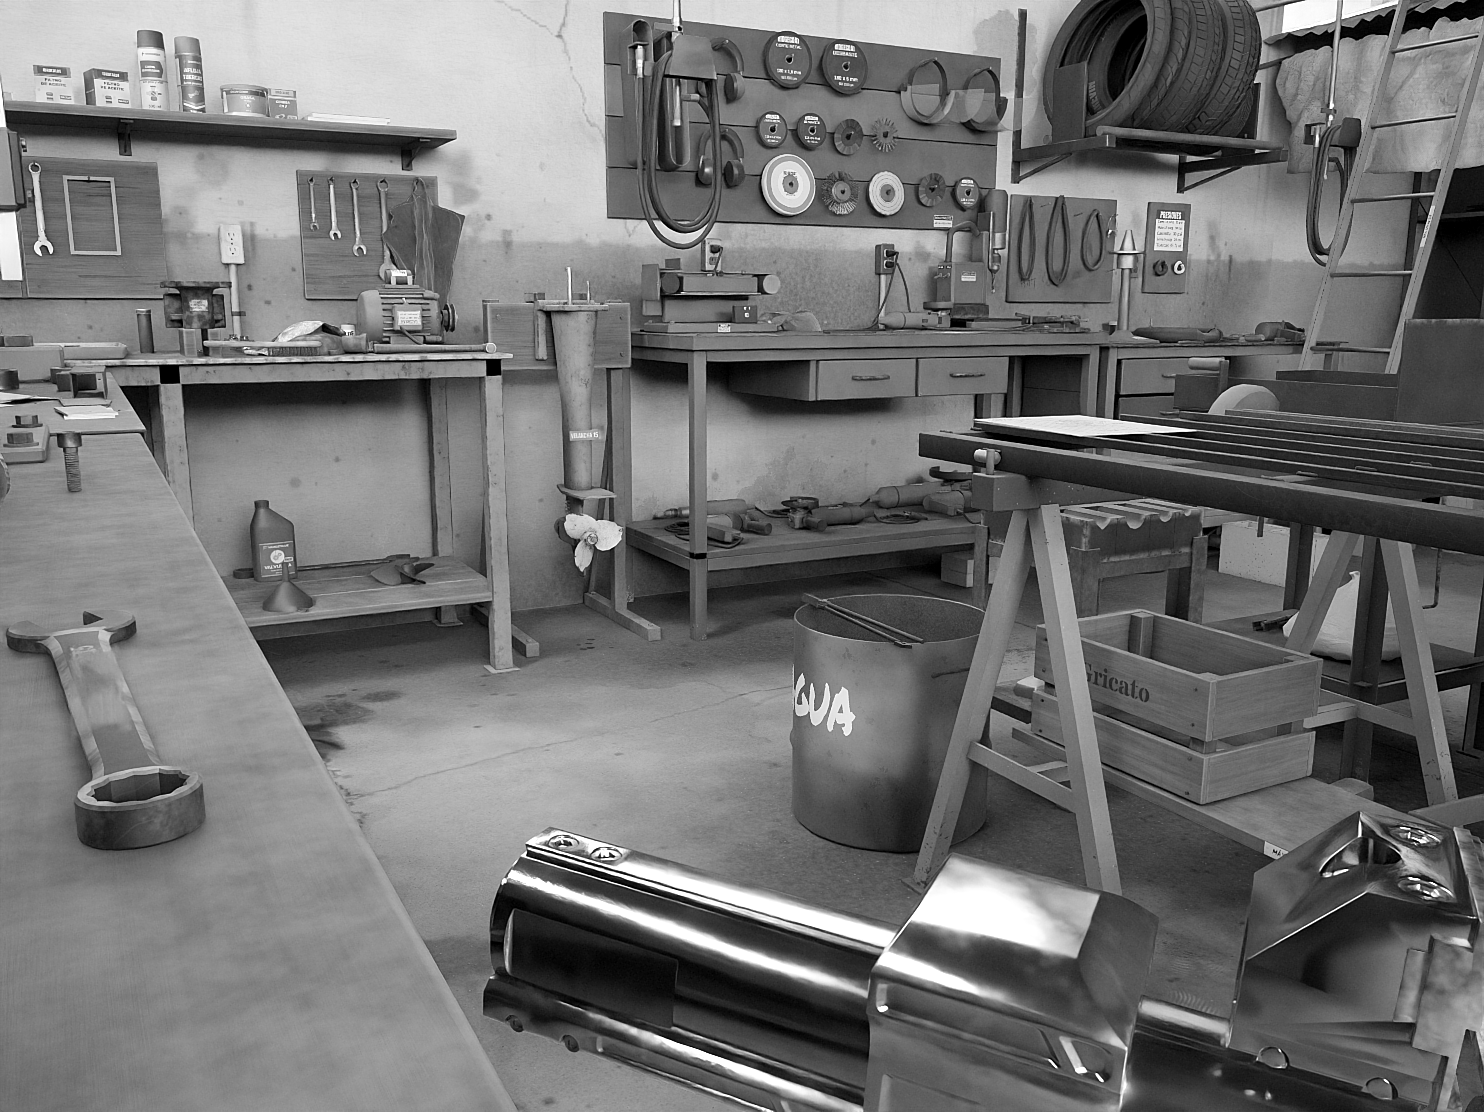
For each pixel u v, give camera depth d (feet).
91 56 10.694
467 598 10.918
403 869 7.246
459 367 10.489
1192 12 13.996
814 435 14.776
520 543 13.299
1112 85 15.626
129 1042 0.572
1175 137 14.528
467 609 13.155
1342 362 18.942
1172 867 7.290
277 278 11.703
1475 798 6.129
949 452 6.194
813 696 7.524
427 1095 0.534
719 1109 5.085
